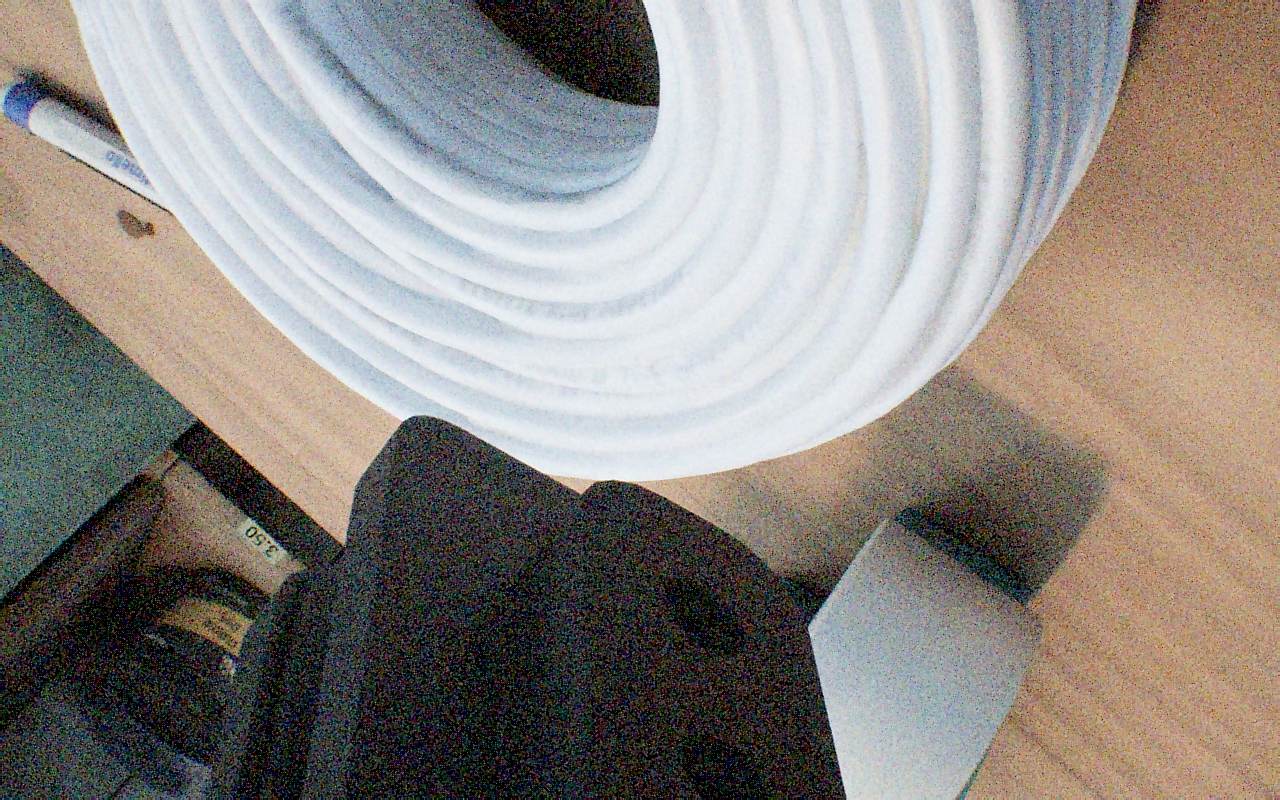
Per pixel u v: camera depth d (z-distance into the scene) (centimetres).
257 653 9.3
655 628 7.9
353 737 6.9
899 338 20.1
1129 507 27.5
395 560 8.2
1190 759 30.8
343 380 26.8
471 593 8.4
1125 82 22.5
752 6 18.0
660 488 34.3
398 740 7.1
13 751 164.3
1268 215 22.6
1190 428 25.7
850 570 29.0
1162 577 28.1
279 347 38.9
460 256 23.9
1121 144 23.2
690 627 8.5
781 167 19.5
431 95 24.7
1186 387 25.3
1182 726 30.3
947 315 20.1
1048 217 20.7
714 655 8.1
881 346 20.3
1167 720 30.4
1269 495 25.7
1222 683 29.0
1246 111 21.8
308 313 26.3
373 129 23.7
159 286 40.2
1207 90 21.9
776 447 22.5
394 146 23.7
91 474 139.9
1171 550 27.6
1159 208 23.5
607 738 6.9
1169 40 21.7
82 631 163.2
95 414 142.8
